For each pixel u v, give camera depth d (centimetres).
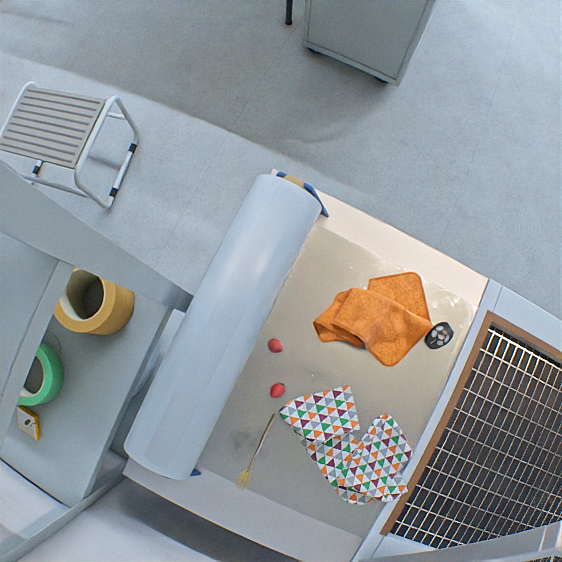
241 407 81.8
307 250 85.2
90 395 75.3
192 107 181.1
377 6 133.4
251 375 82.5
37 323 36.5
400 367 82.9
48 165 177.8
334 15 148.1
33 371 75.6
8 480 68.7
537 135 182.5
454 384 82.3
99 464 75.4
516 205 178.1
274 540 78.8
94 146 178.8
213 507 79.5
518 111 183.8
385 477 79.9
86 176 177.2
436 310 84.2
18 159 178.1
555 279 174.7
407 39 143.0
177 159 178.3
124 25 186.7
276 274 71.8
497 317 83.7
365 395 82.3
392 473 80.1
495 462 83.8
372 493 78.9
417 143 180.5
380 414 81.9
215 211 175.9
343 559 78.4
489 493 83.0
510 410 84.5
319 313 83.9
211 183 177.2
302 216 72.5
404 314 82.9
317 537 79.0
